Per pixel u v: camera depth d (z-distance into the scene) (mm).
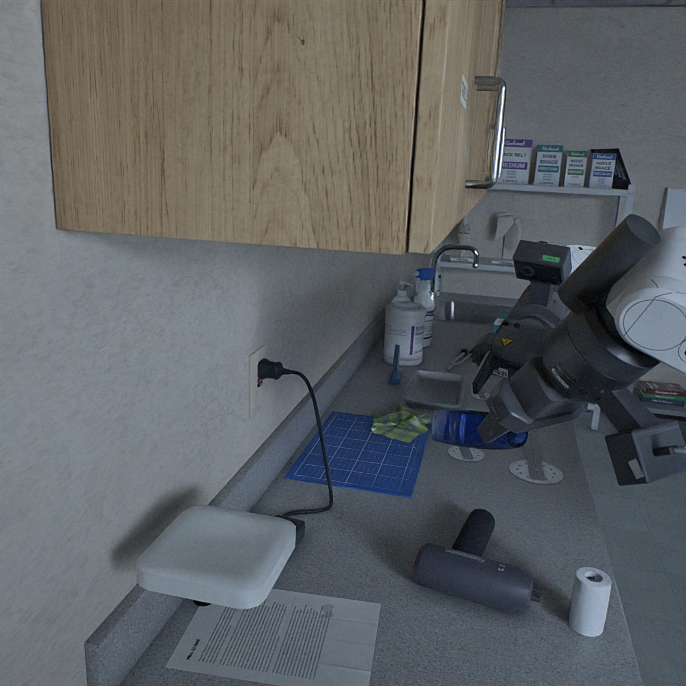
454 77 542
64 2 519
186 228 541
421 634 833
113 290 670
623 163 3591
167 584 650
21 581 577
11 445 547
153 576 652
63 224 568
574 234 4047
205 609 861
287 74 491
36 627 605
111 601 730
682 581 2498
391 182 493
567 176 3666
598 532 1091
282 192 515
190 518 751
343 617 857
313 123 496
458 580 882
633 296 523
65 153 551
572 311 601
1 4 488
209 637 811
